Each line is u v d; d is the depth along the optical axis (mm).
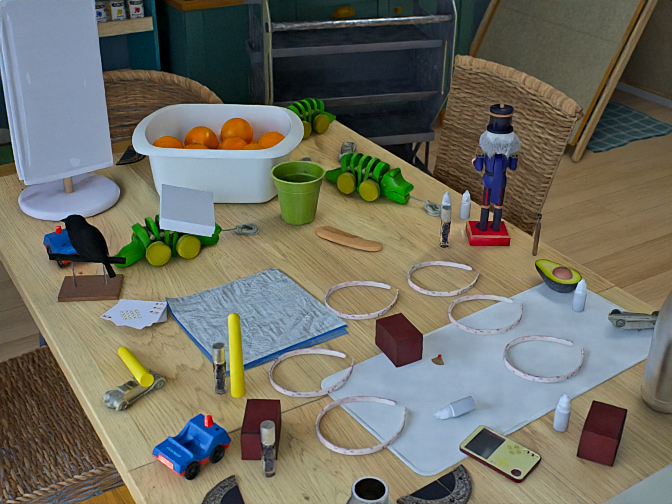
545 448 1256
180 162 1879
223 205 1937
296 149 2226
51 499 1562
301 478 1197
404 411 1304
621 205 3652
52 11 1742
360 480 1093
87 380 1381
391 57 3482
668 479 1145
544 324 1534
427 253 1757
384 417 1308
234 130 2007
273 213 1905
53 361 1885
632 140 4281
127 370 1405
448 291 1611
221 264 1708
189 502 1155
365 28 3347
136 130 1955
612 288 1647
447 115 2383
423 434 1276
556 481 1198
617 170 3972
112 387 1366
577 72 4098
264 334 1491
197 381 1382
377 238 1810
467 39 4157
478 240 1781
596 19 4062
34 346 2714
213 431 1213
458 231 1843
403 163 2156
